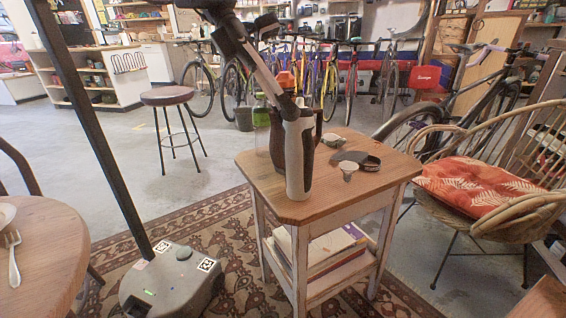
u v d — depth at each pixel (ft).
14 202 1.689
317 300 2.657
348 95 8.851
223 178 6.356
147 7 15.985
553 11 10.537
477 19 7.500
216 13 1.532
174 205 5.451
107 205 5.536
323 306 3.373
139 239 3.282
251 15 13.825
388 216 2.646
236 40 1.522
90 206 5.526
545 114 4.344
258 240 3.249
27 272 1.186
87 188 6.171
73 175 6.762
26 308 1.030
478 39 7.970
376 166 2.230
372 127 9.059
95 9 17.083
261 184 2.148
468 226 3.100
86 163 7.357
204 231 4.699
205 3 1.367
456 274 3.741
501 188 3.114
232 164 6.988
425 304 3.348
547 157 4.196
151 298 3.017
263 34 1.596
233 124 9.861
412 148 4.134
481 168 3.511
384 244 2.820
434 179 3.401
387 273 3.779
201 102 12.968
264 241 3.140
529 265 3.832
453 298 3.422
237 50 1.559
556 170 3.992
